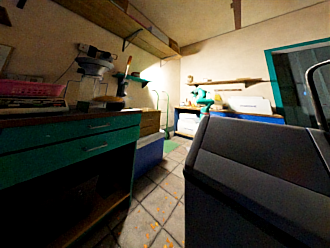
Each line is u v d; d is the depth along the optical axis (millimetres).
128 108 814
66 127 457
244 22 2050
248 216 218
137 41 1607
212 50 2492
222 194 259
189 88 2649
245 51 2065
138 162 923
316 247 165
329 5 1532
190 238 288
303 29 1642
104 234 528
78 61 876
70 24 1061
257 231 210
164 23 2158
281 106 1603
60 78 958
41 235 415
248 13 1839
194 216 293
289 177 229
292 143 274
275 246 192
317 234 168
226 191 256
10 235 364
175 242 508
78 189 514
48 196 570
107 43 1349
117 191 683
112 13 1088
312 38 1564
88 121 524
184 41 2794
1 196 621
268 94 1726
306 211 188
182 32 2425
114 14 1100
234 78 2080
